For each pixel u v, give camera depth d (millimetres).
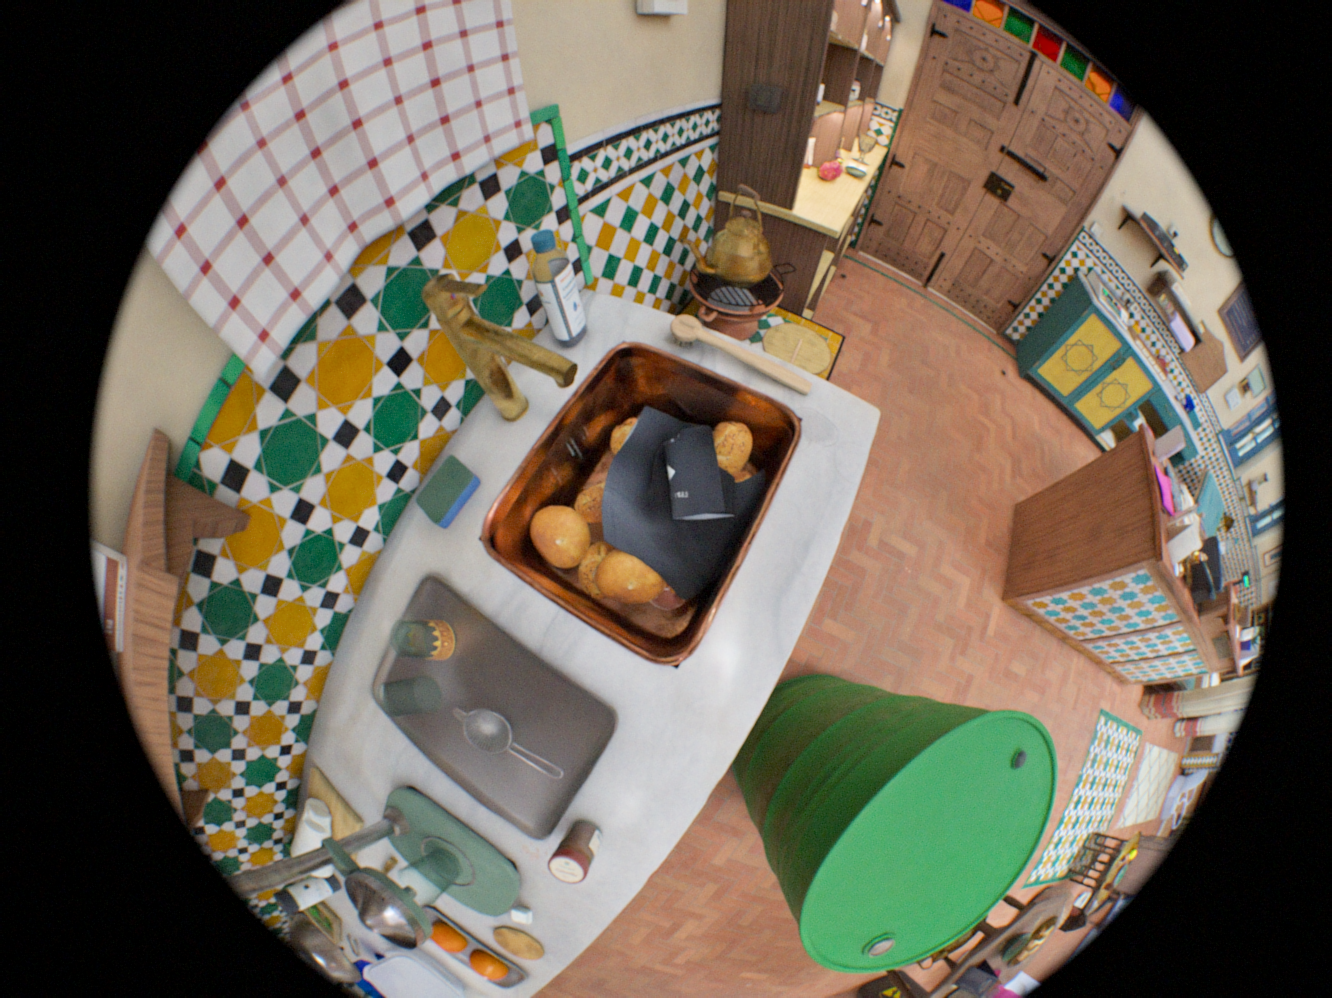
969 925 196
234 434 166
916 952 196
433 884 244
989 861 269
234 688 172
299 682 308
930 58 602
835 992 493
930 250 1792
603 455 723
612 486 590
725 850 960
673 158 616
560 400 549
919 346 1803
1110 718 927
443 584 439
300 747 293
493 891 259
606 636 428
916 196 1515
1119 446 742
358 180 150
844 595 1320
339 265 188
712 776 369
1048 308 1463
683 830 340
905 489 1477
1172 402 783
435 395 453
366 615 420
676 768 373
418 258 305
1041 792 308
